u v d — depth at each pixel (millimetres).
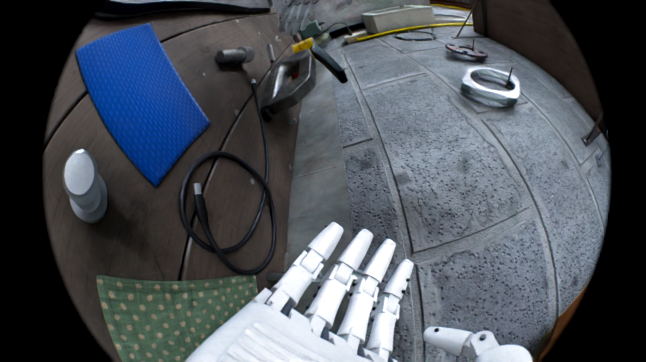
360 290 85
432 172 221
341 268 93
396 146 272
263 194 221
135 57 61
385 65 455
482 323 85
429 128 265
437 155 231
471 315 99
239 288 136
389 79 399
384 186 243
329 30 944
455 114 256
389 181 246
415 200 210
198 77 146
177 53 112
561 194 85
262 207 209
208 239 122
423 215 195
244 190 194
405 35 597
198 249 114
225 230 150
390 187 239
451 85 300
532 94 177
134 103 71
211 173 153
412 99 323
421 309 135
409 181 229
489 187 168
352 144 315
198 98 146
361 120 342
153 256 73
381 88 387
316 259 90
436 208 191
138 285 50
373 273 96
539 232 96
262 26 331
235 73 215
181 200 109
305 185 291
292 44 553
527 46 187
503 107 210
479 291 111
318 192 271
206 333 79
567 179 81
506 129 189
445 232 171
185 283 88
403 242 190
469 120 236
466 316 102
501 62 271
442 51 405
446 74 329
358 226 226
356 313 70
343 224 225
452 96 284
